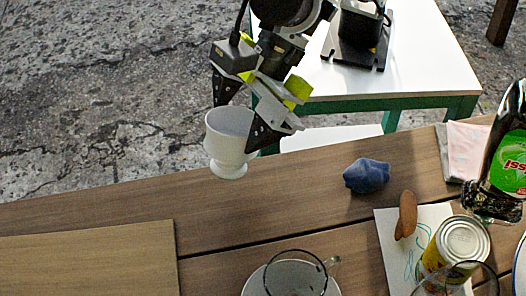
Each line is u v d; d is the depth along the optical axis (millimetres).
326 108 879
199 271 636
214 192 717
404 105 889
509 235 660
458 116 924
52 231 669
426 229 672
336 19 977
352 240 666
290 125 560
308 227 680
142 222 684
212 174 738
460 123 793
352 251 655
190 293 616
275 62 588
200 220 687
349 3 887
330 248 658
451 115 943
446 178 722
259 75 591
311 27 578
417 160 754
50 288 601
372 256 649
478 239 549
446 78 883
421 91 860
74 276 615
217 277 631
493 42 2106
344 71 890
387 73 888
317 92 854
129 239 655
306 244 663
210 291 618
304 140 1324
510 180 548
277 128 570
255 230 677
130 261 634
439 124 794
